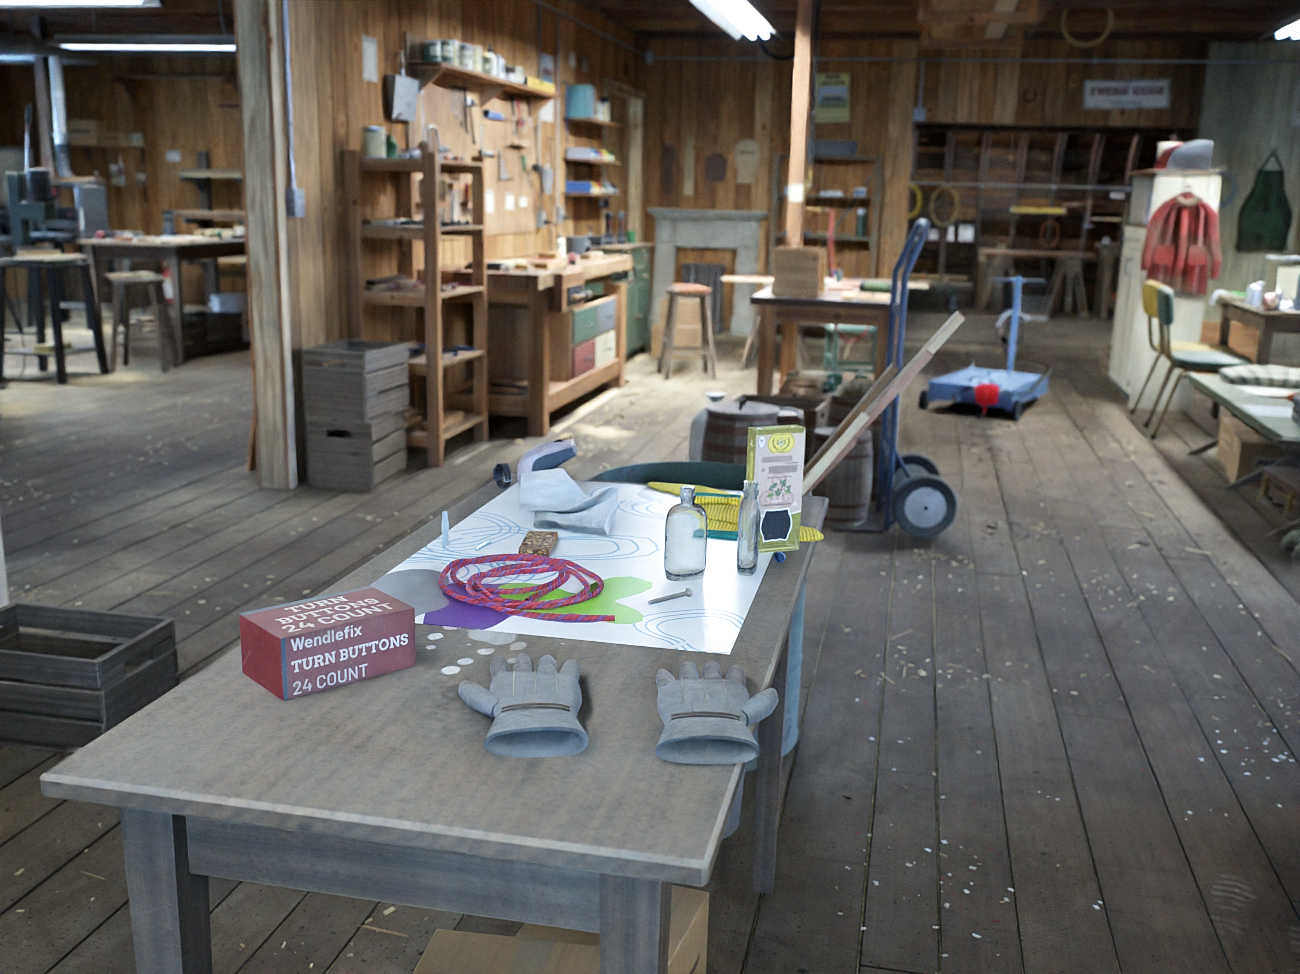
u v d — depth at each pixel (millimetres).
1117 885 2410
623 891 1082
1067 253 14031
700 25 10294
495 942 1736
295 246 5222
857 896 2347
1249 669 3556
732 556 1853
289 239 5168
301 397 5370
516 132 7674
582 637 1501
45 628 3108
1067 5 8598
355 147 5699
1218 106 10482
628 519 2044
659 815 1082
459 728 1244
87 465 5653
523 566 1761
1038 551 4697
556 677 1293
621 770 1164
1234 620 3973
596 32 9557
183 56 12253
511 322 7206
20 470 5525
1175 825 2651
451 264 6968
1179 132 11361
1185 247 7744
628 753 1199
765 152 11324
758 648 1486
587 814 1080
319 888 1168
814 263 6494
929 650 3638
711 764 1181
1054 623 3900
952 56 10818
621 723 1266
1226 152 10549
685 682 1302
